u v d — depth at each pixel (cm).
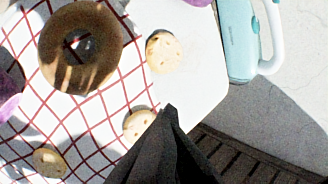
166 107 10.5
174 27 21.3
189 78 25.3
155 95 21.7
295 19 22.2
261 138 53.7
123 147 20.2
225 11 26.5
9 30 7.1
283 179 37.3
